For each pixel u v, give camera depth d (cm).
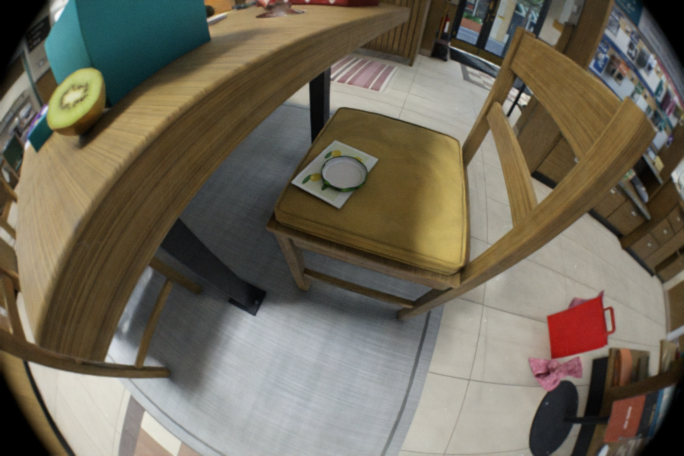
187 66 10.2
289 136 120.8
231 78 9.0
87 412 28.0
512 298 79.8
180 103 7.3
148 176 6.7
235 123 10.9
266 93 12.3
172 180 8.1
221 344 64.4
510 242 25.1
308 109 136.9
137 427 37.5
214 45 12.7
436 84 183.5
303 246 44.7
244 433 48.8
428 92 169.6
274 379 60.7
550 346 66.6
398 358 67.2
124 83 8.3
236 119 10.8
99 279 5.1
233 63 9.6
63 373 31.6
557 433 39.1
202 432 45.5
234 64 9.5
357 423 54.8
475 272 32.6
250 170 105.5
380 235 36.2
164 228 8.4
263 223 90.5
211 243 83.9
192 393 53.0
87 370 20.5
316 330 70.8
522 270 87.1
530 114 121.4
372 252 37.9
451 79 199.8
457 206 40.4
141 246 7.2
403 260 37.3
